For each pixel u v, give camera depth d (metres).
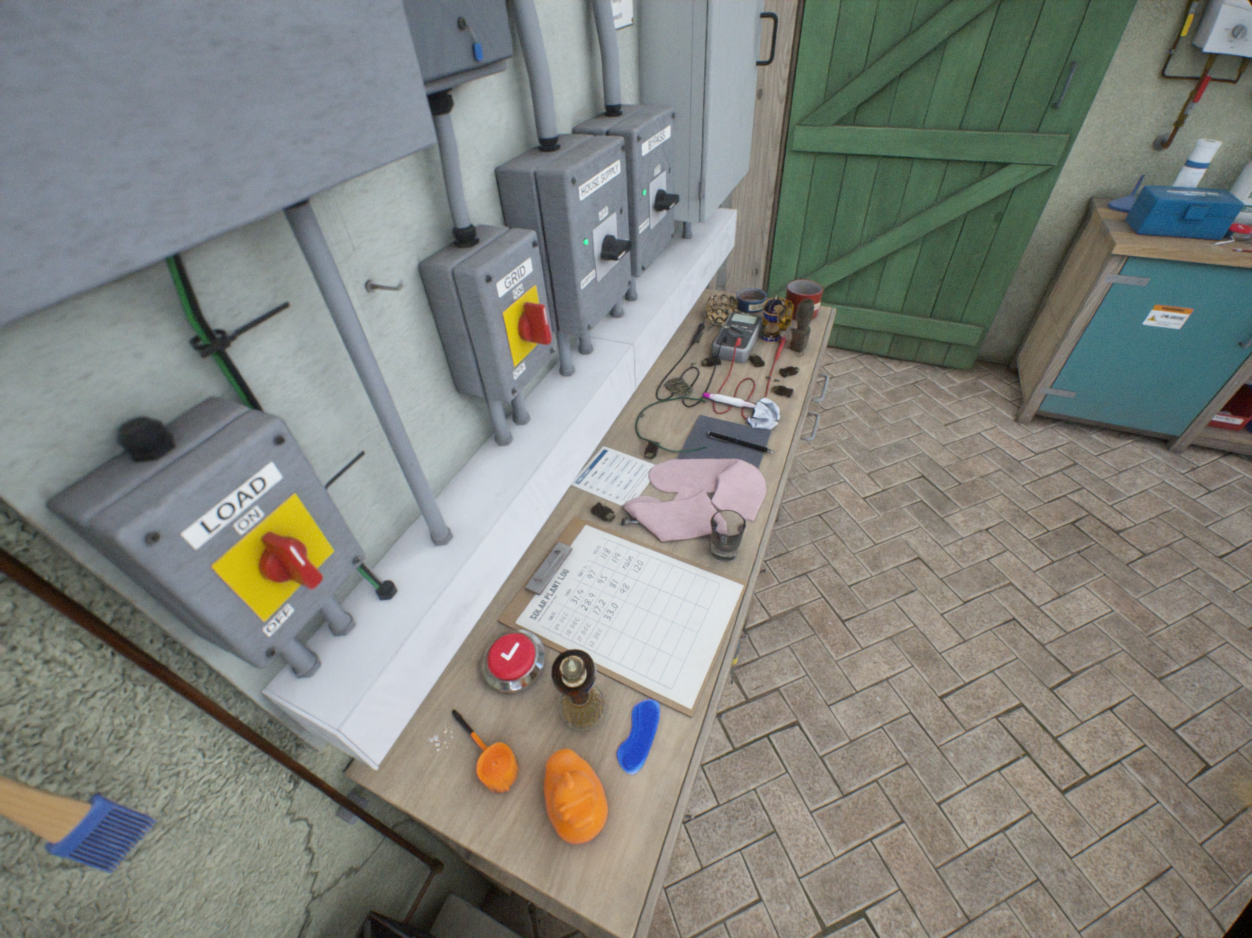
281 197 0.307
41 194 0.218
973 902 1.185
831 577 1.823
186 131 0.258
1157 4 1.725
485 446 0.760
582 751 0.677
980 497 2.037
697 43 0.862
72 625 0.379
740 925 1.182
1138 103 1.895
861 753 1.419
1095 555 1.818
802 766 1.407
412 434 0.625
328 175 0.330
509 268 0.586
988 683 1.531
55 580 0.365
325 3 0.303
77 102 0.221
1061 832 1.266
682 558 0.880
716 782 1.392
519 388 0.665
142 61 0.237
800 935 1.164
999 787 1.342
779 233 2.563
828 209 2.405
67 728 0.390
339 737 0.484
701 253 1.196
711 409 1.163
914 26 1.902
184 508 0.334
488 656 0.746
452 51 0.447
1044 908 1.169
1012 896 1.192
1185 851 1.221
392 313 0.554
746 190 2.505
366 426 0.559
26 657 0.359
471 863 0.971
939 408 2.433
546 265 0.703
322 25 0.305
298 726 0.569
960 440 2.277
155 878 0.483
